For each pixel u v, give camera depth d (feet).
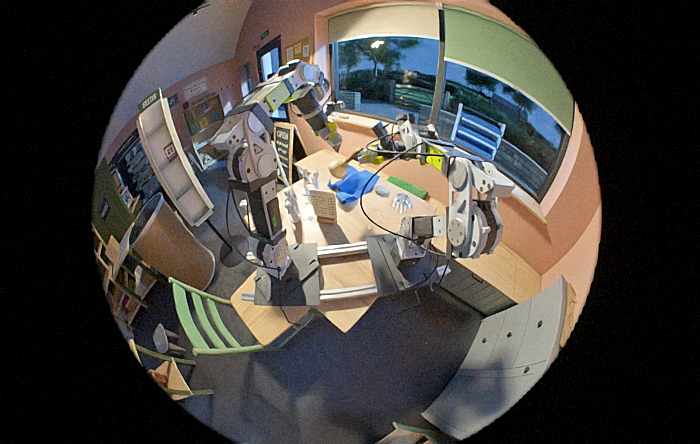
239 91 8.372
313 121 1.262
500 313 2.074
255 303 1.339
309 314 3.377
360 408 1.593
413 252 1.455
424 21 1.305
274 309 2.191
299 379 2.157
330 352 2.727
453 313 3.105
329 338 2.975
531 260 2.141
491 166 0.549
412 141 1.029
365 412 1.486
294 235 2.095
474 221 0.542
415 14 1.232
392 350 2.699
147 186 5.066
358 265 1.804
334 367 2.456
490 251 0.555
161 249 1.938
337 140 1.299
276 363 2.385
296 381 2.106
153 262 1.717
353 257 1.876
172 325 2.051
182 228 2.892
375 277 1.579
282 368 2.313
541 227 1.710
